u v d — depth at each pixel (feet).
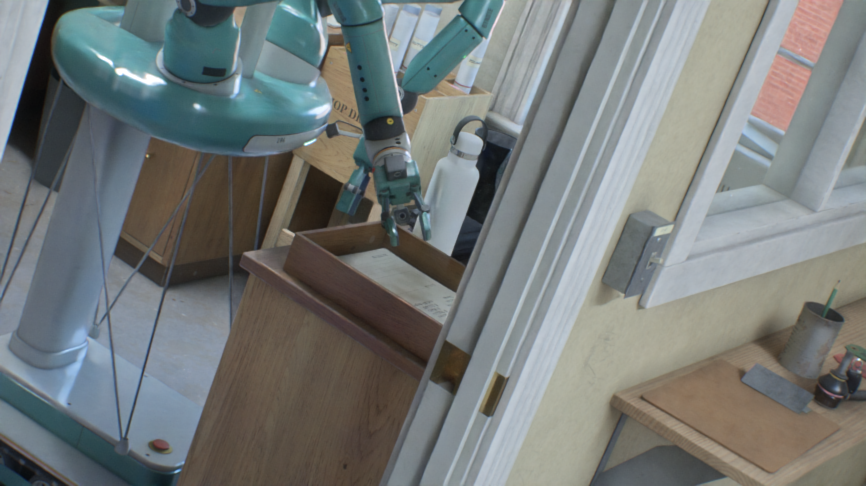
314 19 11.080
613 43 6.874
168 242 15.115
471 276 7.378
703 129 7.770
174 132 10.205
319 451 8.986
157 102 10.136
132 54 10.437
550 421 7.992
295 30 11.034
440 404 7.523
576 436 8.363
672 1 6.792
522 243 7.183
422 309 9.026
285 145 10.635
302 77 11.079
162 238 15.148
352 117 15.258
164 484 11.076
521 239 7.184
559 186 7.065
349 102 15.260
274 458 9.151
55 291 11.459
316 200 16.610
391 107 9.457
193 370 14.063
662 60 6.933
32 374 11.507
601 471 8.879
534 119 7.143
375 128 9.488
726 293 9.137
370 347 8.708
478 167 10.175
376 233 9.605
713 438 8.367
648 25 6.828
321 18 11.175
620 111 6.966
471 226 10.068
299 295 8.917
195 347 14.460
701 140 7.814
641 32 6.847
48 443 11.192
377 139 9.499
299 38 11.040
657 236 7.544
